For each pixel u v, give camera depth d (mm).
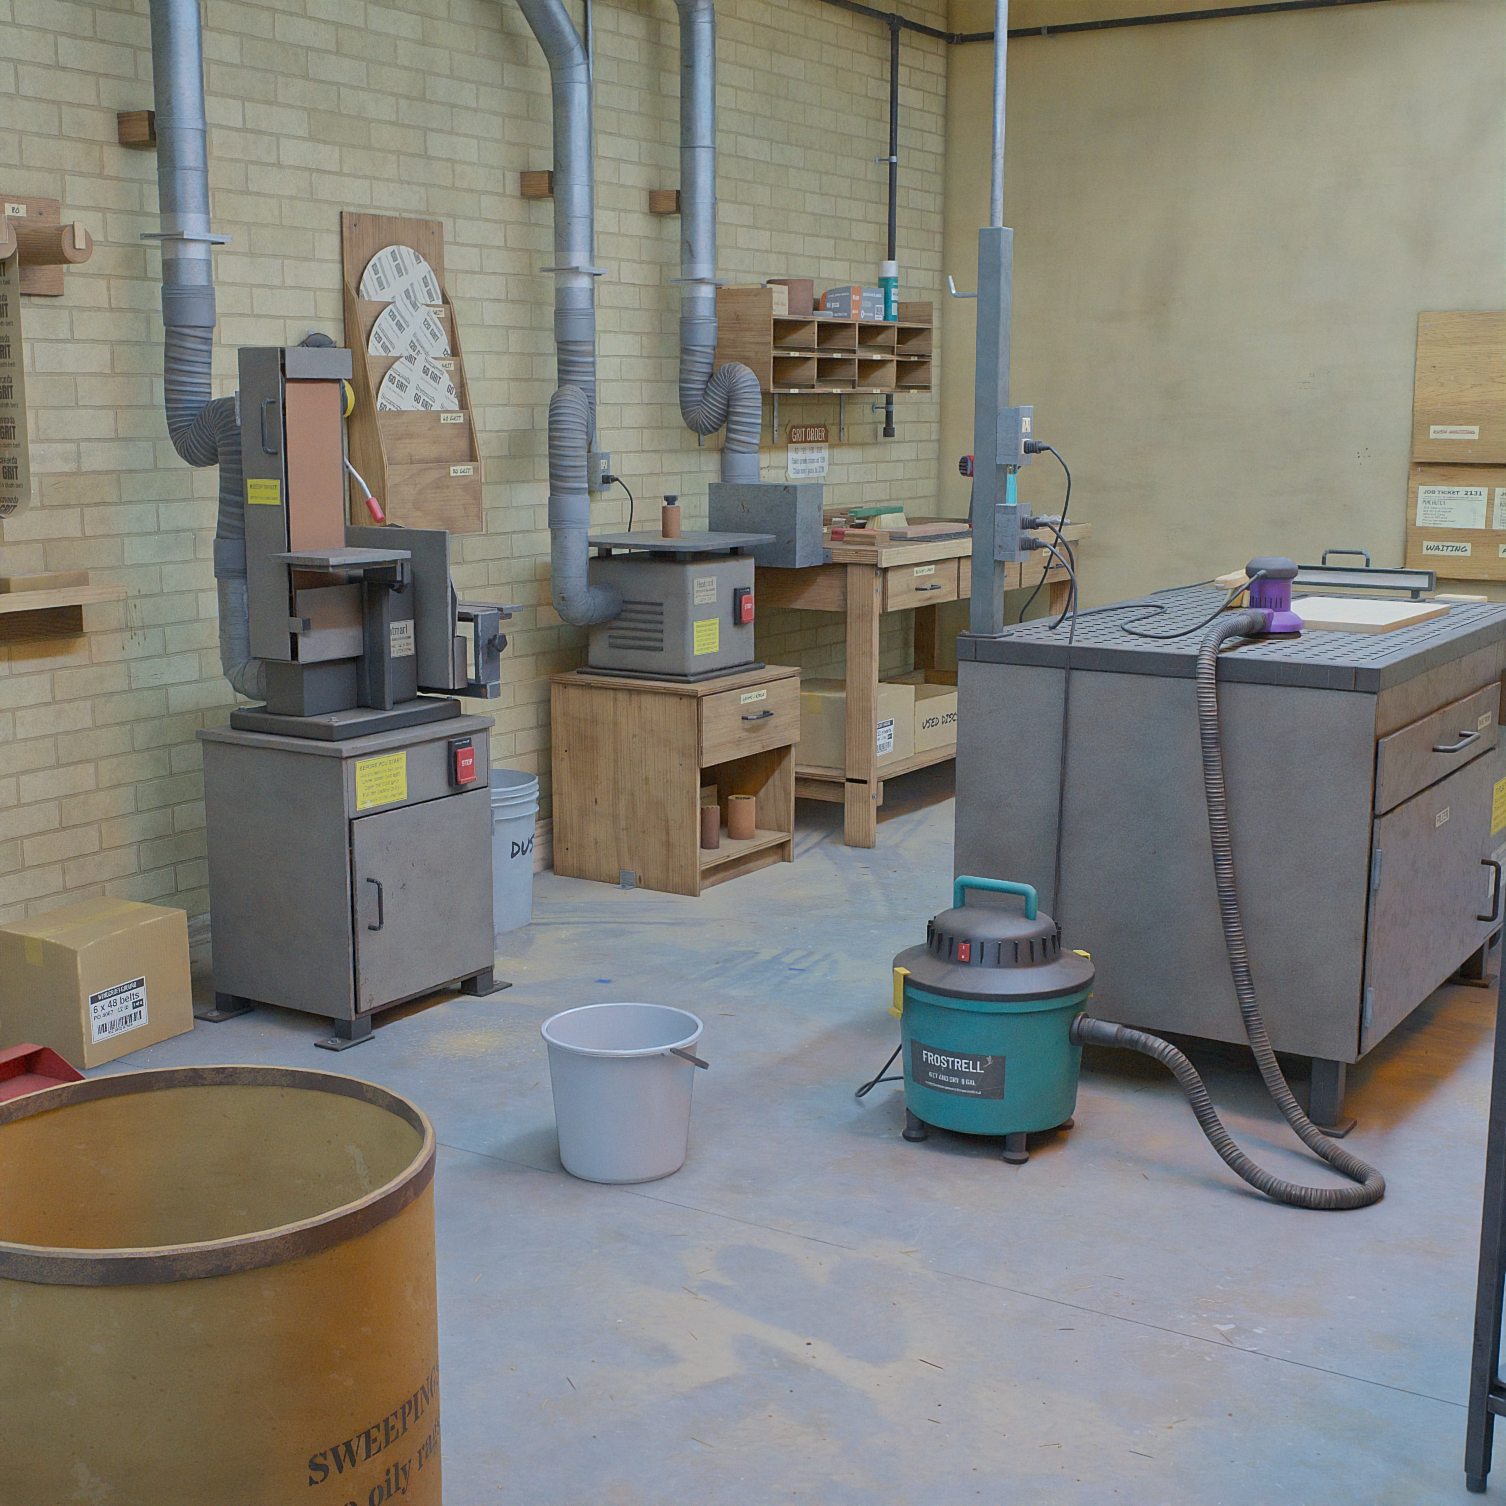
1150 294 7022
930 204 7299
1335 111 6599
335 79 4777
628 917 5207
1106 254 7085
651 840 5466
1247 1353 2845
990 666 3878
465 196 5200
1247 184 6787
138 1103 2000
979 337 3804
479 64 5196
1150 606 4453
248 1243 1605
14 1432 1620
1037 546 3826
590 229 5342
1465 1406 2699
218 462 4332
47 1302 1589
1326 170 6643
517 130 5346
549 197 5434
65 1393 1602
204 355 4289
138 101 4303
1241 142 6776
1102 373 7158
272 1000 4288
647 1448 2585
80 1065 4027
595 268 5352
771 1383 2756
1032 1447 2590
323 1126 2007
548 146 5460
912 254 7223
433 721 4374
